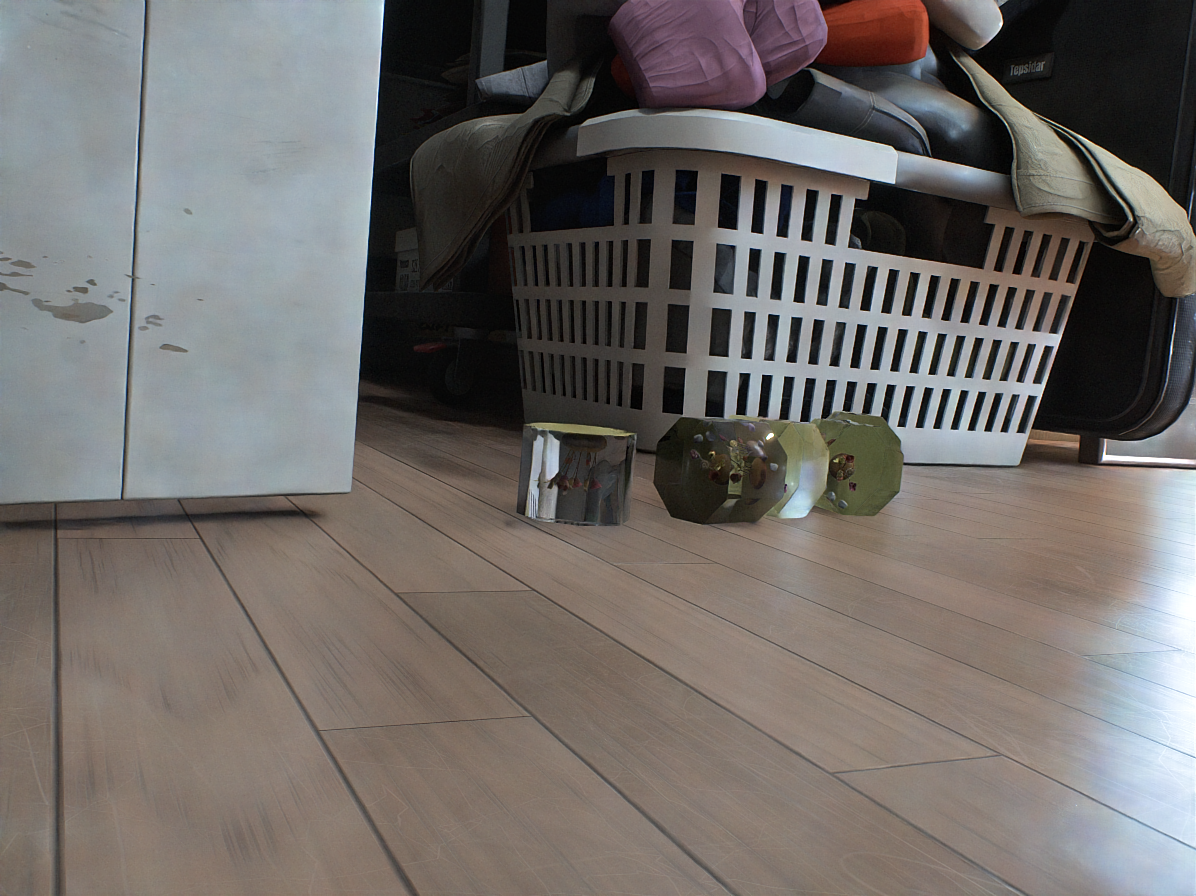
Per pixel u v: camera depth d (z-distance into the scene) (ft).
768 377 3.553
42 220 1.514
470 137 3.823
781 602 1.541
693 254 3.294
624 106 3.840
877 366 3.853
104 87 1.546
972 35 3.880
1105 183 3.643
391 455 2.846
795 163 3.203
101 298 1.579
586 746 0.929
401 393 5.412
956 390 3.920
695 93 3.104
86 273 1.561
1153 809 0.901
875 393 3.736
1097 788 0.937
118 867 0.663
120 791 0.766
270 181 1.727
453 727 0.946
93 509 1.771
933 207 3.682
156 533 1.630
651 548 1.864
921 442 3.901
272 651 1.113
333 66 1.773
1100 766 0.992
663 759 0.915
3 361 1.504
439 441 3.301
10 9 1.456
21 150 1.486
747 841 0.775
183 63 1.614
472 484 2.444
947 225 3.826
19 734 0.849
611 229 3.500
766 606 1.508
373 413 4.092
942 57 4.124
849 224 3.499
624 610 1.414
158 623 1.174
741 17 3.154
